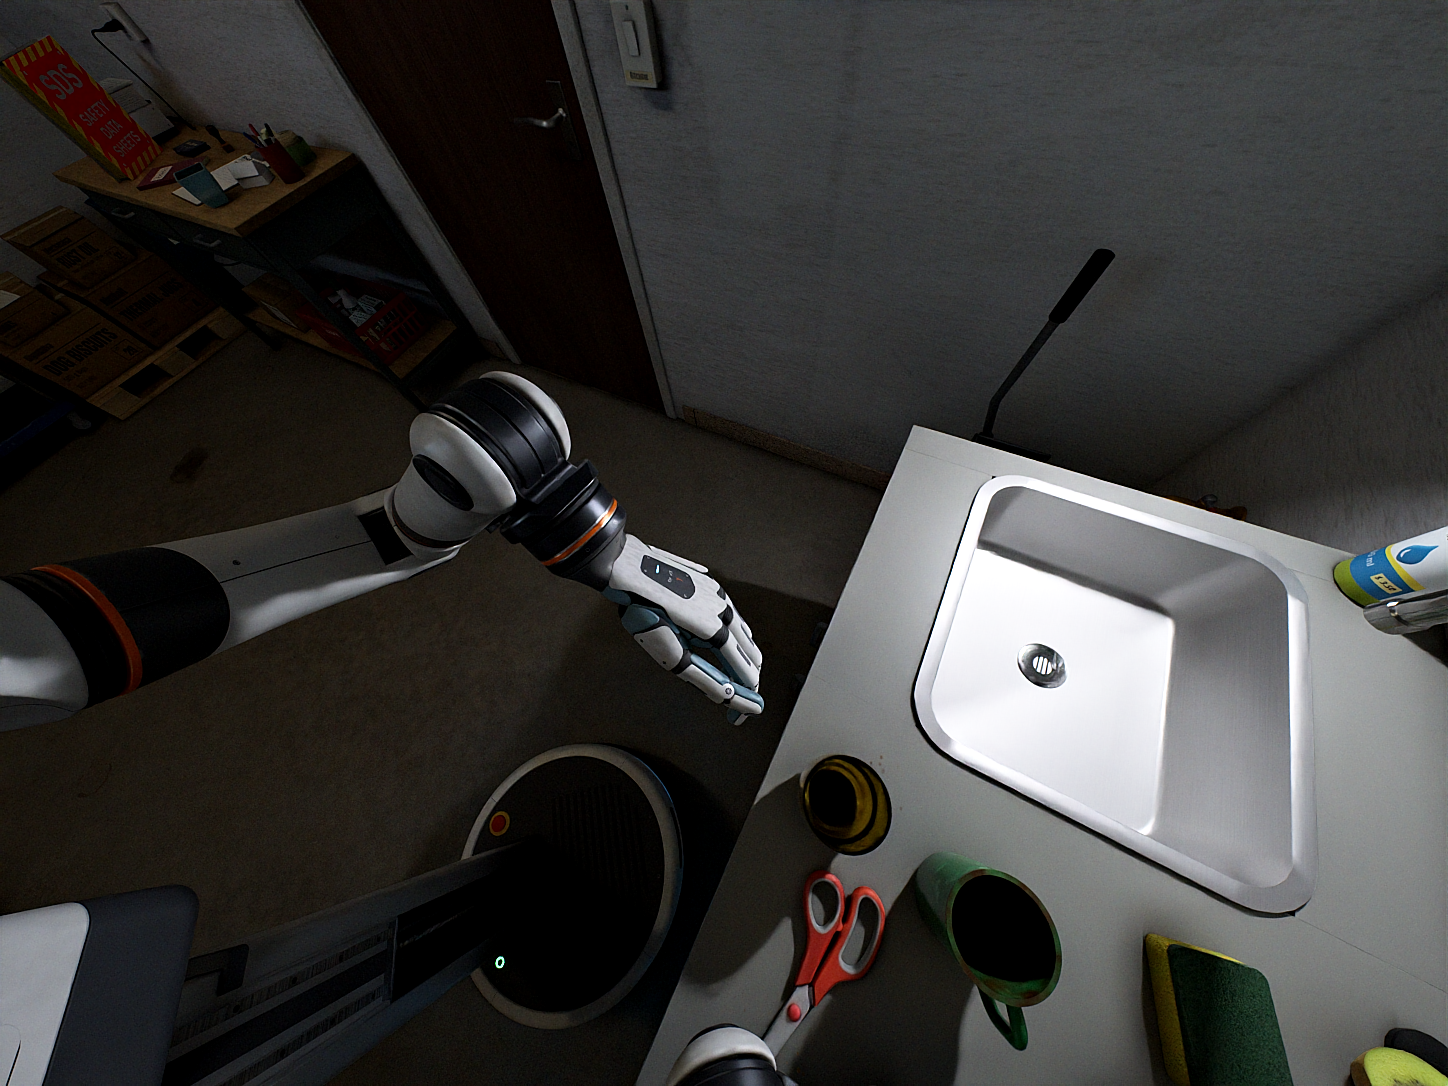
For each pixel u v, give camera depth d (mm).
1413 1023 343
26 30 1865
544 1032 1049
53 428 2365
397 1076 1041
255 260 1492
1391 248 632
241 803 1366
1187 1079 328
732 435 1809
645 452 1846
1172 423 968
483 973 912
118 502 2046
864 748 471
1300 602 487
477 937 881
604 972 891
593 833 1005
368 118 1347
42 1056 204
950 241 886
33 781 1470
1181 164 661
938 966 386
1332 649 467
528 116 1100
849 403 1373
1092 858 409
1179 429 971
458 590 1634
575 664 1456
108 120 1551
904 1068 361
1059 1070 351
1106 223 754
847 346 1205
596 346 1775
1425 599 283
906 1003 378
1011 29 633
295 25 1205
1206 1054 326
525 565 1653
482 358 2242
